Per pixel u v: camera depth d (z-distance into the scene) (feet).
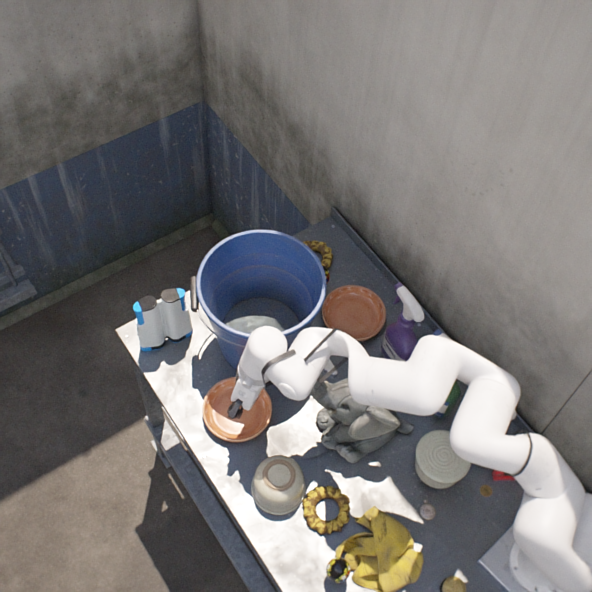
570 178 4.254
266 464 5.394
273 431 5.813
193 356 6.132
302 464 5.681
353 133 6.026
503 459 4.055
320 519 5.401
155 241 9.759
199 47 7.816
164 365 6.080
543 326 5.102
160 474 8.234
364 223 6.577
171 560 7.760
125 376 8.842
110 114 7.774
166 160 8.773
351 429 5.322
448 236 5.565
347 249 6.748
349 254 6.720
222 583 7.657
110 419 8.553
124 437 8.445
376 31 5.143
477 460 4.115
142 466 8.275
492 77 4.404
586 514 4.446
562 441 5.555
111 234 9.162
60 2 6.529
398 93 5.262
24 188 7.825
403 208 5.915
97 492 8.107
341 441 5.605
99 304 9.348
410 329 5.717
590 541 4.361
